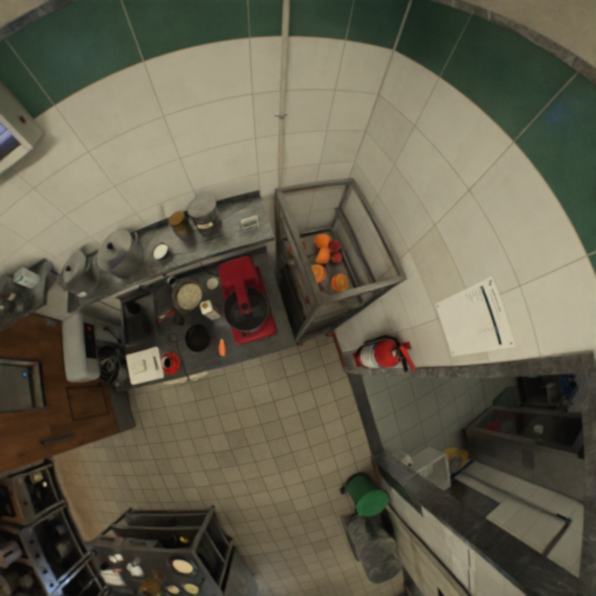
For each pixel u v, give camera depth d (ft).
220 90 1.495
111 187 2.008
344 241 4.680
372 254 3.723
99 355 4.732
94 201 2.029
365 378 7.358
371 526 4.725
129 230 2.900
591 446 0.521
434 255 2.269
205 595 2.555
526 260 1.118
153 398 6.657
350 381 7.302
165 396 6.727
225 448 6.432
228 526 5.477
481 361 1.838
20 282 1.880
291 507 5.922
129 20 0.525
